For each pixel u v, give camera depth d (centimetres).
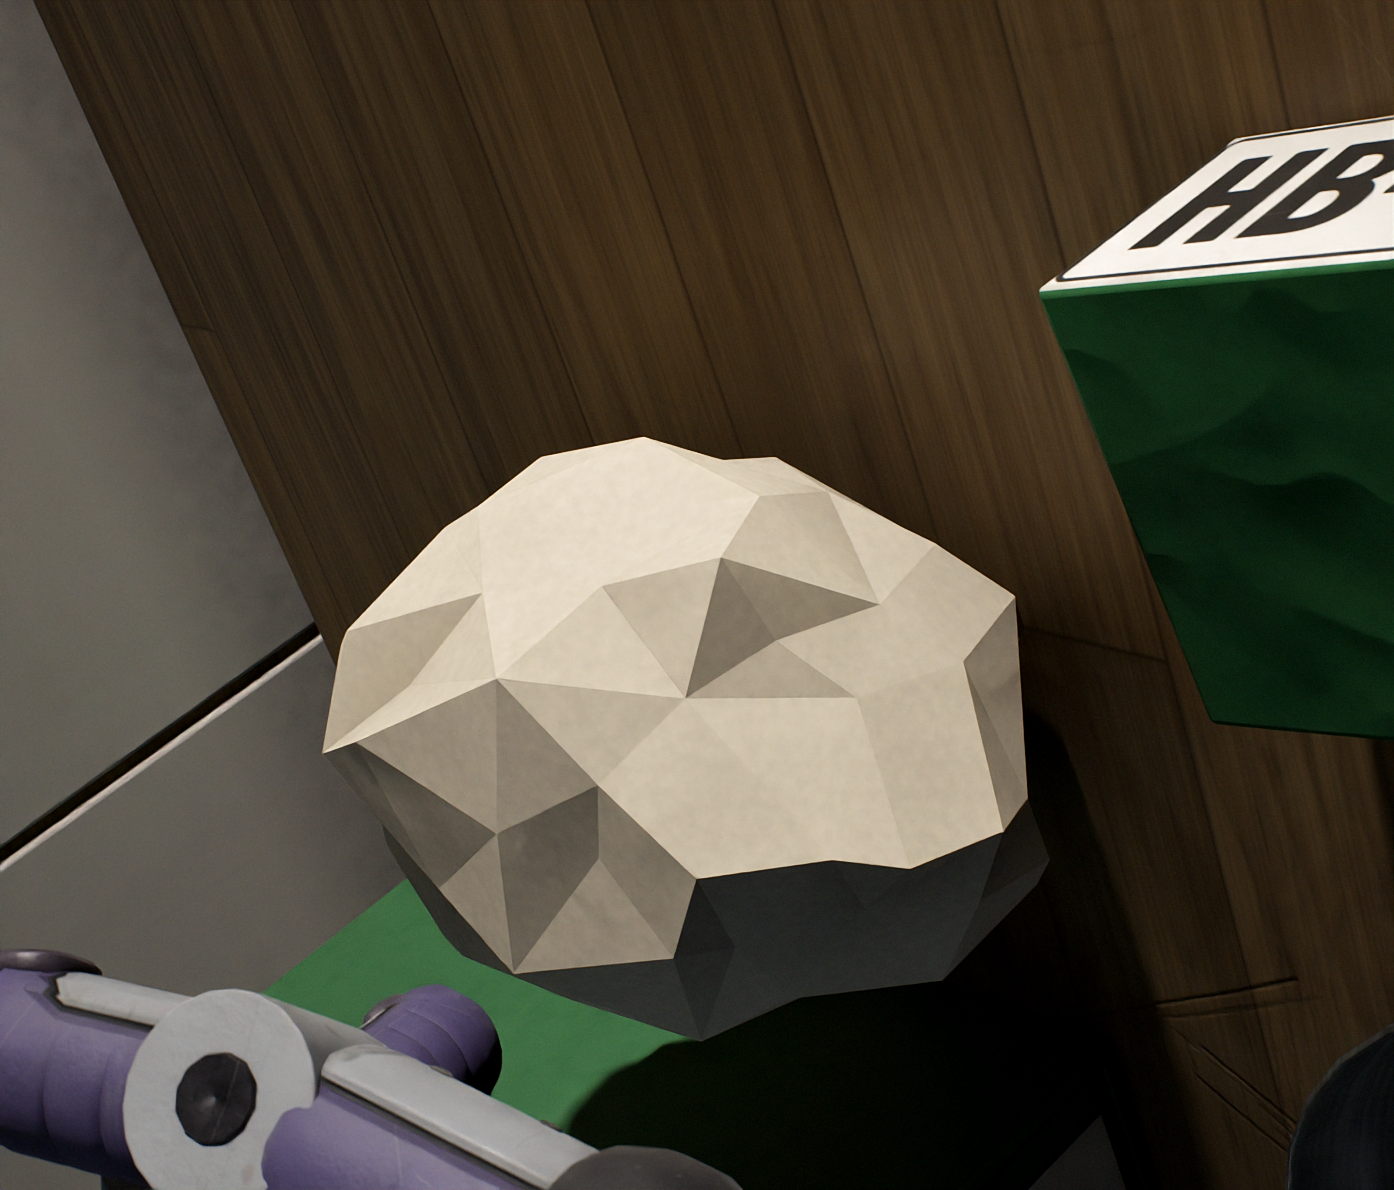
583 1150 20.1
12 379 55.2
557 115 40.3
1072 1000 44.1
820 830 34.3
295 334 51.4
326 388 51.7
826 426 39.8
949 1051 45.2
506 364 45.9
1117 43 30.8
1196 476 28.1
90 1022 21.5
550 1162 19.7
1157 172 31.6
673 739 34.4
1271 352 26.2
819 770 34.5
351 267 48.1
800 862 34.2
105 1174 21.6
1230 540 28.3
